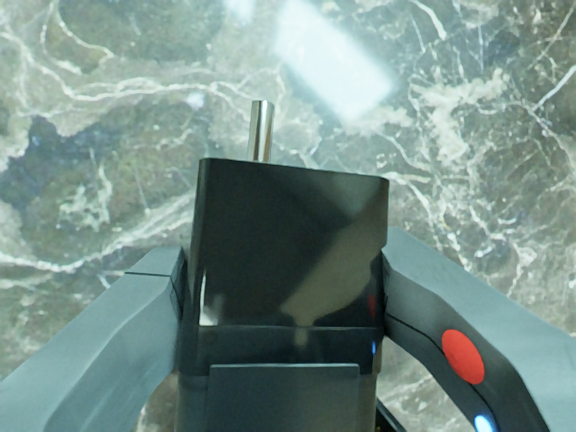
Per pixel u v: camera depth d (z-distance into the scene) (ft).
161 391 0.426
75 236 0.413
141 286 0.265
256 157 0.349
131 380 0.242
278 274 0.271
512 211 0.537
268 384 0.262
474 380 0.216
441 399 0.502
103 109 0.424
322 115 0.480
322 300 0.277
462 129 0.524
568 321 0.552
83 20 0.422
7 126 0.402
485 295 0.231
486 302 0.225
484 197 0.528
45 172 0.409
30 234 0.403
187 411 0.257
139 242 0.427
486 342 0.200
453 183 0.518
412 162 0.505
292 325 0.271
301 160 0.472
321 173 0.282
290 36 0.475
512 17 0.551
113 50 0.428
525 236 0.541
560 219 0.556
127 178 0.427
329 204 0.282
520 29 0.553
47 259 0.406
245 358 0.262
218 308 0.260
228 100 0.455
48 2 0.415
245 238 0.267
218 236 0.263
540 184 0.550
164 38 0.441
